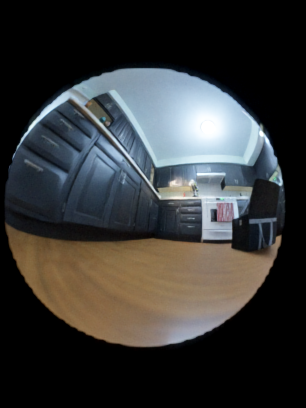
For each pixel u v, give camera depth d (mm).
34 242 173
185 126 1385
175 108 1023
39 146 165
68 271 154
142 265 342
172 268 326
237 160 1497
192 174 2083
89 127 407
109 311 79
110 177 664
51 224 336
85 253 332
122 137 1154
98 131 503
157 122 1438
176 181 2226
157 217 1871
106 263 295
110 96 678
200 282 190
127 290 159
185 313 78
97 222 559
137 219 1062
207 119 1015
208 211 1401
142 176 1169
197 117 1070
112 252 458
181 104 896
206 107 748
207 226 1339
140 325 57
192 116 1090
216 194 1938
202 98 577
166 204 1857
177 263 390
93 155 495
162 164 2552
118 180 712
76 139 355
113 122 955
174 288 177
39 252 145
